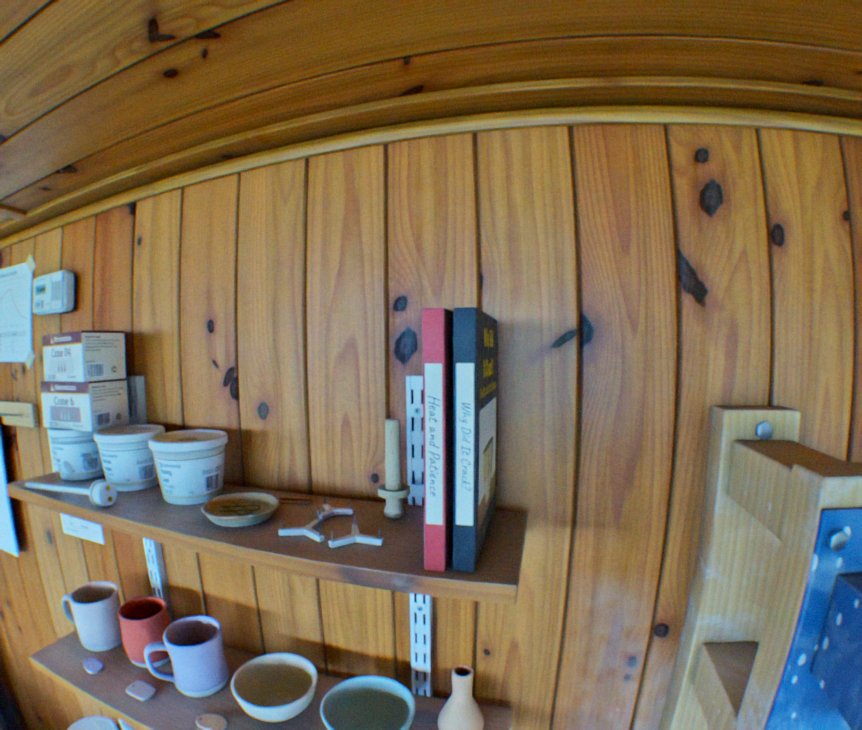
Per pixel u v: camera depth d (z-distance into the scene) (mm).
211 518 448
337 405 574
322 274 566
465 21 345
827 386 411
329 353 571
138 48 339
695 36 324
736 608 416
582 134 465
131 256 659
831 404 411
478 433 362
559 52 380
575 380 493
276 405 599
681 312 455
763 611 407
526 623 530
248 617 651
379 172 535
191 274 625
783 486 297
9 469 830
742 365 439
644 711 494
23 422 768
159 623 580
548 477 510
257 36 353
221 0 299
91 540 750
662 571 482
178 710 490
